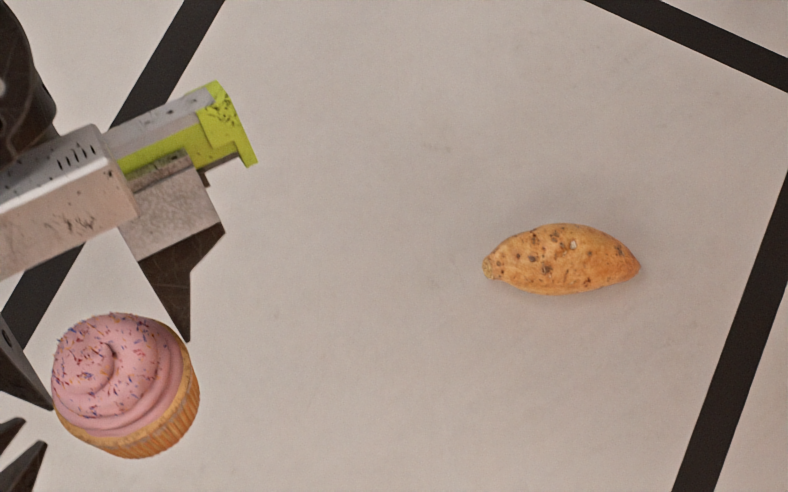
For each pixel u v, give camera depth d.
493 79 0.798
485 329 0.749
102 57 0.784
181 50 0.789
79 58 0.783
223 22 0.797
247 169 0.768
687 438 0.737
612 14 0.817
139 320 0.437
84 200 0.305
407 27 0.804
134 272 0.744
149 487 0.708
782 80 0.811
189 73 0.785
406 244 0.761
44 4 0.792
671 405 0.742
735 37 0.818
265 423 0.723
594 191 0.780
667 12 0.820
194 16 0.796
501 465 0.725
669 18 0.819
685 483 0.729
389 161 0.776
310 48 0.795
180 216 0.398
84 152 0.305
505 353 0.745
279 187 0.766
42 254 0.310
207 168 0.410
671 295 0.763
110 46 0.786
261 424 0.723
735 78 0.810
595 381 0.744
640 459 0.732
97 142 0.308
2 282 0.737
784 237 0.779
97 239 0.749
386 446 0.724
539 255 0.718
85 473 0.708
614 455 0.731
